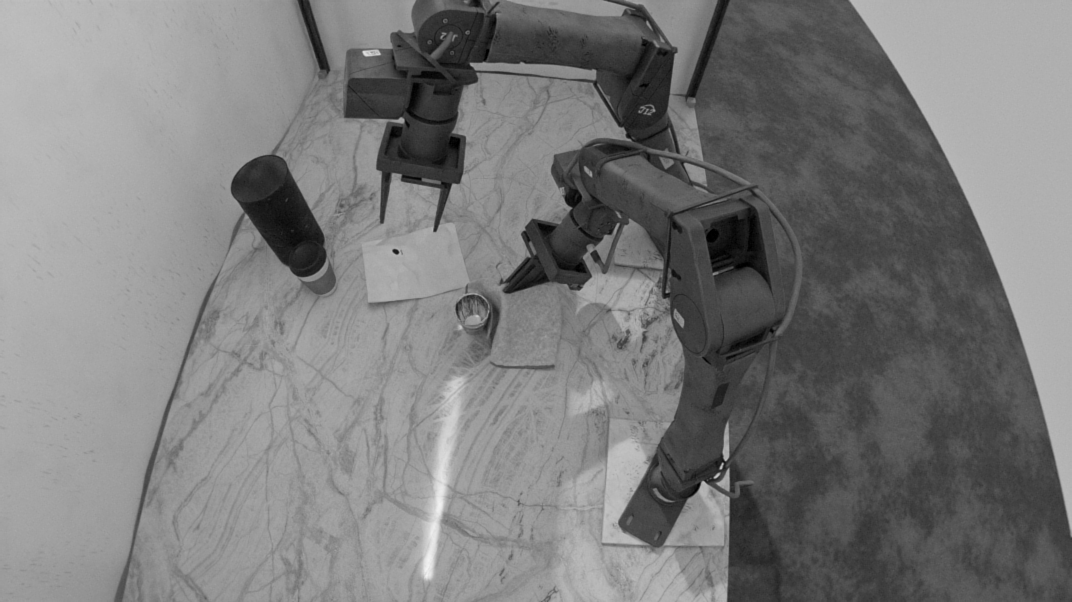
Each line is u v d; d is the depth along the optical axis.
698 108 2.296
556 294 0.792
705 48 0.931
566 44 0.439
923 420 1.556
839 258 1.899
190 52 0.625
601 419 0.721
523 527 0.643
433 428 0.705
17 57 0.338
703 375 0.421
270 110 0.911
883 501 1.413
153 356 0.651
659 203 0.418
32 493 0.407
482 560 0.619
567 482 0.675
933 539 1.335
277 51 0.881
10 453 0.382
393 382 0.735
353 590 0.587
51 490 0.438
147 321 0.634
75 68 0.416
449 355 0.760
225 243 0.827
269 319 0.775
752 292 0.376
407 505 0.650
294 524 0.624
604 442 0.704
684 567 0.618
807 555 1.337
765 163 2.139
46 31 0.362
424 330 0.778
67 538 0.453
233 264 0.824
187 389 0.707
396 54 0.413
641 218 0.458
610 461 0.682
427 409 0.718
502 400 0.730
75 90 0.425
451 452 0.690
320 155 0.954
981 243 2.017
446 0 0.384
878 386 1.623
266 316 0.777
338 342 0.762
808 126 2.308
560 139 0.990
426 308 0.797
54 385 0.454
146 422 0.638
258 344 0.753
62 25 0.382
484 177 0.932
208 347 0.744
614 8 0.908
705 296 0.361
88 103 0.450
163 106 0.600
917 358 1.683
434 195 0.908
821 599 1.265
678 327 0.415
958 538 1.329
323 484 0.655
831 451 1.505
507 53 0.428
